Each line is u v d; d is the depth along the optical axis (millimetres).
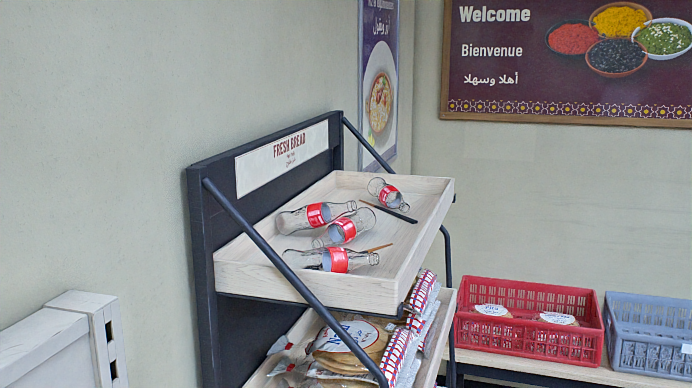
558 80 2527
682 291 2600
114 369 722
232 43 1059
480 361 2375
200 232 939
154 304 888
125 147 797
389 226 1302
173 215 919
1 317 624
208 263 958
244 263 963
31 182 649
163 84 869
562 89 2531
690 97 2395
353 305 921
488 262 2831
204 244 943
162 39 858
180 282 952
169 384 943
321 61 1513
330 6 1549
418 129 2770
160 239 890
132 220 823
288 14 1289
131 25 790
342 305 927
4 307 626
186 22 914
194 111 955
